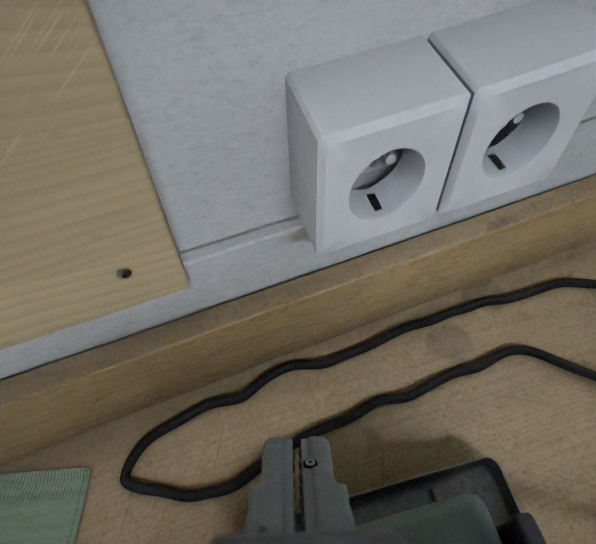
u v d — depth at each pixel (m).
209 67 0.203
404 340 0.385
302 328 0.357
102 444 0.348
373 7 0.211
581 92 0.230
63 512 0.323
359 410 0.349
